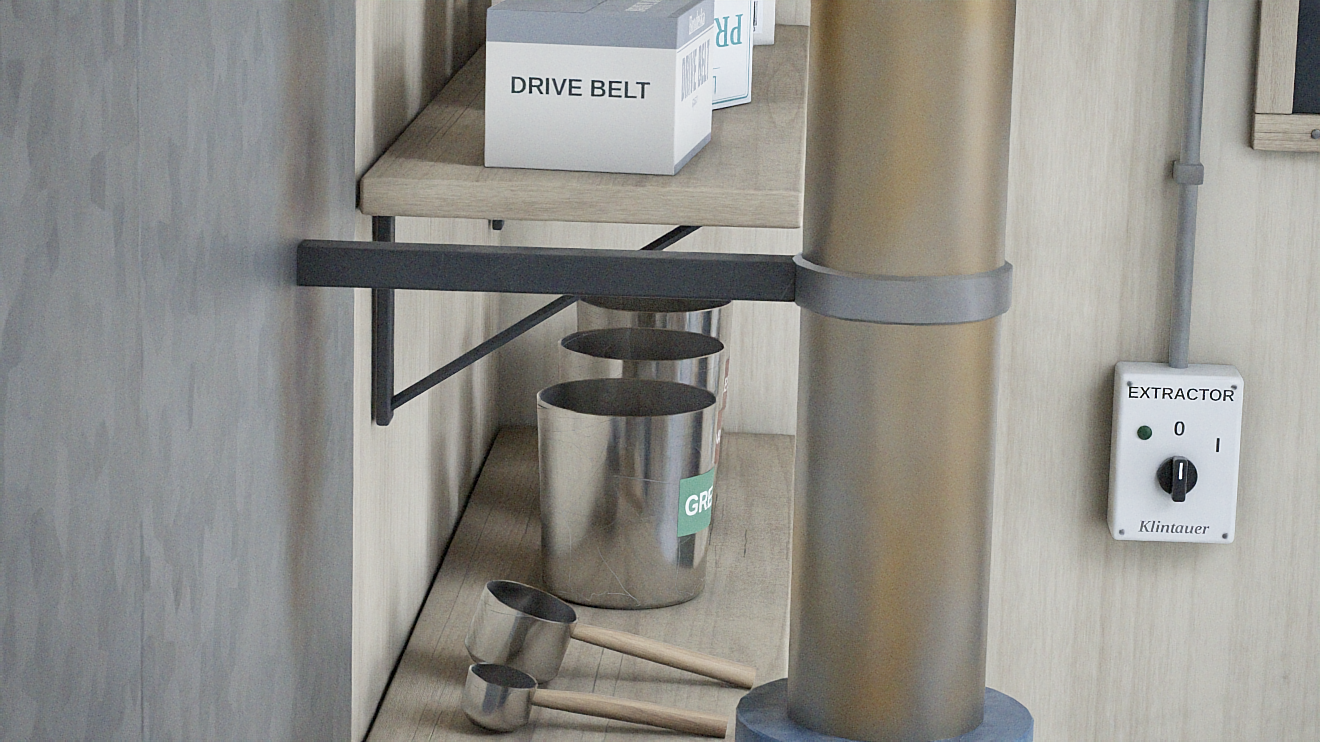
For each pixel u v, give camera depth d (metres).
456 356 2.480
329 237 1.775
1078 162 2.772
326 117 1.750
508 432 2.799
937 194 1.606
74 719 1.184
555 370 2.828
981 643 1.681
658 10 1.937
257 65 1.527
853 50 1.601
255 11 1.517
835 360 1.634
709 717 2.012
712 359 2.455
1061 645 2.855
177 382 1.358
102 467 1.217
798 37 2.655
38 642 1.124
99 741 1.229
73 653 1.179
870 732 1.660
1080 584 2.844
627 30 1.908
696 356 2.534
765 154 2.016
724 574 2.379
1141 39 2.750
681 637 2.222
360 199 1.894
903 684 1.655
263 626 1.599
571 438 2.263
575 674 2.135
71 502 1.167
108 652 1.239
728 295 1.657
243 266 1.507
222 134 1.442
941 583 1.649
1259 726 2.861
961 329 1.626
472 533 2.473
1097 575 2.842
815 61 1.626
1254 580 2.836
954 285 1.614
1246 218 2.775
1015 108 2.766
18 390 1.083
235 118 1.473
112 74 1.212
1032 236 2.786
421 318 2.245
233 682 1.518
